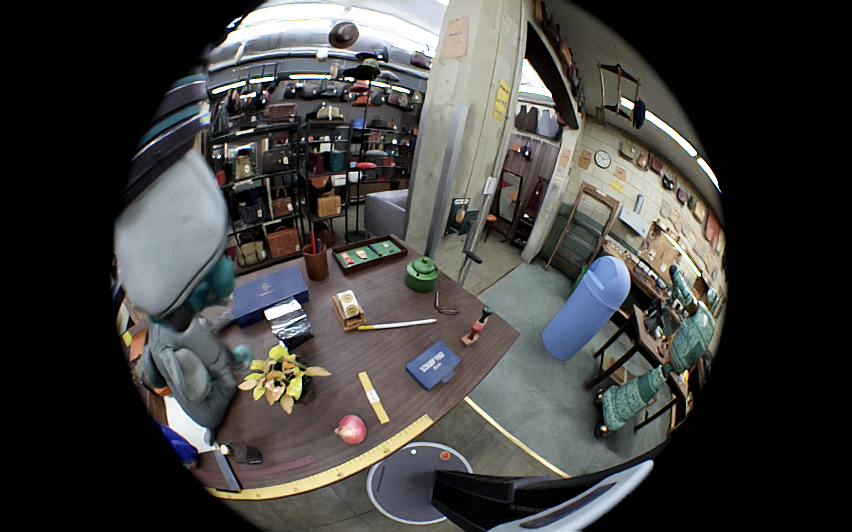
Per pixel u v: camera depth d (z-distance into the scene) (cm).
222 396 15.8
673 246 98.6
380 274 61.0
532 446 75.7
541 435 81.8
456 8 21.4
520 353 145.3
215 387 15.5
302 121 222.5
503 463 68.3
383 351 39.6
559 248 285.7
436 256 87.5
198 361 13.5
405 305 52.1
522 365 135.0
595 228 220.1
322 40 89.6
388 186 426.6
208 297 5.6
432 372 35.6
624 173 149.1
